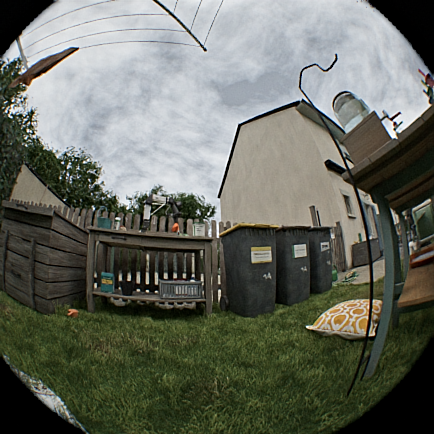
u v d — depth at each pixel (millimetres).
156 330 943
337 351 362
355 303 586
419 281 155
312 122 4937
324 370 284
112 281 1167
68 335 439
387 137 258
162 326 1014
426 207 491
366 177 360
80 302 1004
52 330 407
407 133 156
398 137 193
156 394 267
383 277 982
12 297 381
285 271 1538
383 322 201
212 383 342
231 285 1535
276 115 6184
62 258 905
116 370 344
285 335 719
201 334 877
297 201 5042
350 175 337
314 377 259
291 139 5353
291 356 483
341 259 2826
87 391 143
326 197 3862
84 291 1245
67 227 1025
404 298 159
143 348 586
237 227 1495
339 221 3216
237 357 589
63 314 651
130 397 210
